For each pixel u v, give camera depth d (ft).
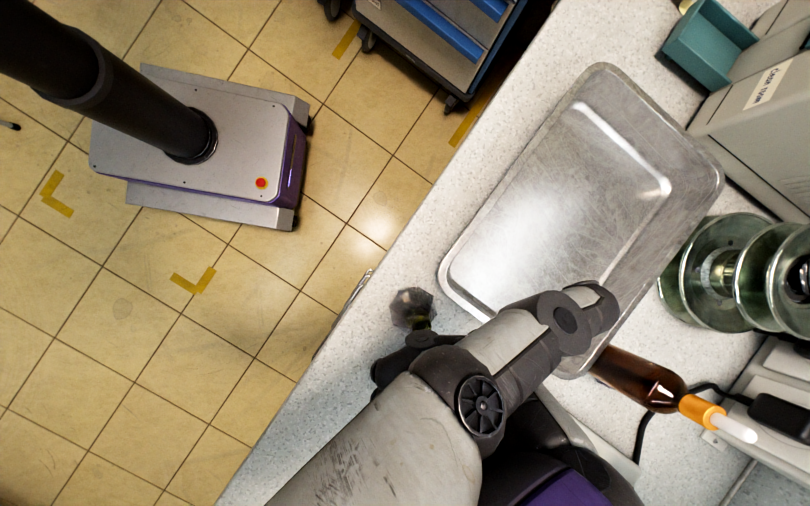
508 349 0.289
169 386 3.728
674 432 1.020
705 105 0.895
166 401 3.740
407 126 3.739
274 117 2.733
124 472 3.761
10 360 3.542
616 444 1.004
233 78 3.520
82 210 3.486
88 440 3.692
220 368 3.766
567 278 0.938
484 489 0.208
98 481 3.741
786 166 0.803
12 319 3.510
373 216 3.788
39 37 1.354
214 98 2.676
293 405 0.897
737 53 0.886
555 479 0.208
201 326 3.711
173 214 3.577
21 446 3.628
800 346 0.874
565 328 0.324
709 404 0.592
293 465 0.911
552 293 0.349
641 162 0.928
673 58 0.878
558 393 0.971
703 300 0.930
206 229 3.624
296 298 3.782
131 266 3.580
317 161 3.676
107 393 3.669
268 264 3.719
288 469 0.910
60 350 3.583
